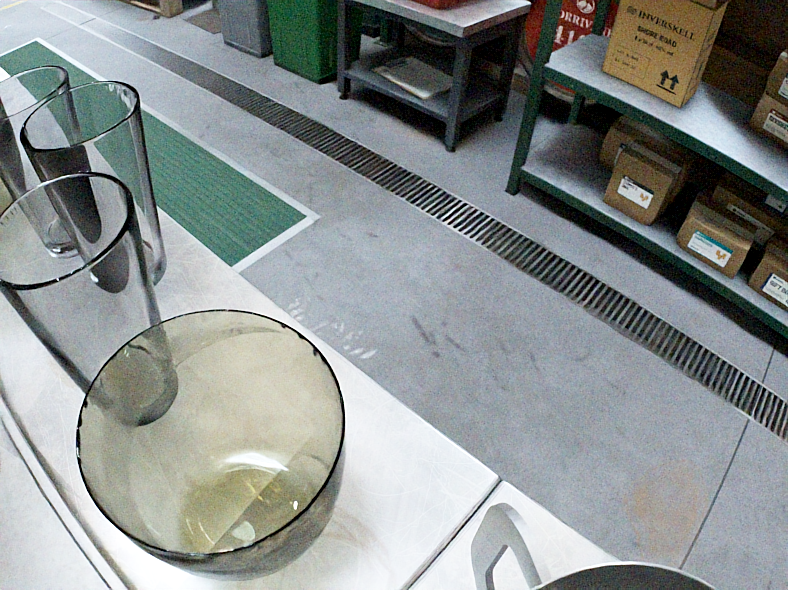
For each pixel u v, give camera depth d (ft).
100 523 0.973
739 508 3.894
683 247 5.278
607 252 5.766
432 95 6.763
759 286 4.919
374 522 1.036
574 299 5.784
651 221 5.408
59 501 0.887
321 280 5.255
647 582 0.580
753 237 4.928
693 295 5.439
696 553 3.657
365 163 6.564
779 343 5.074
